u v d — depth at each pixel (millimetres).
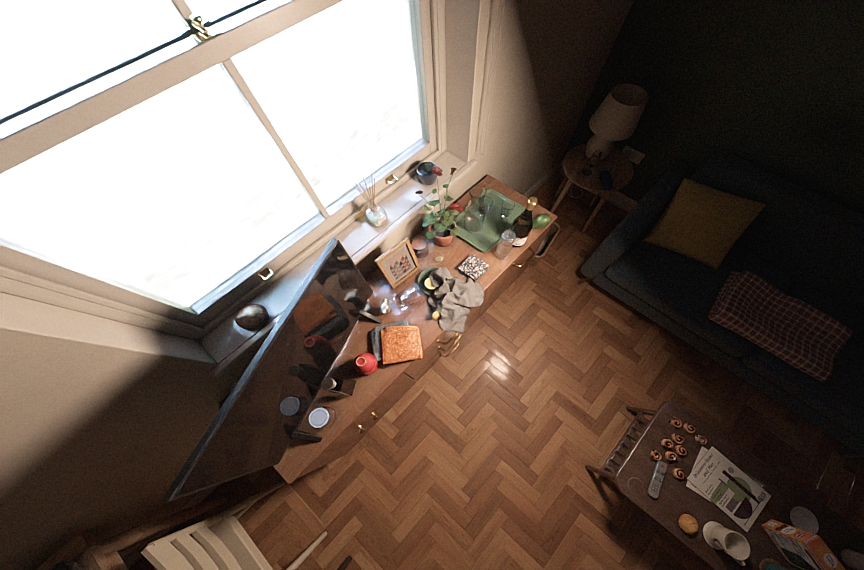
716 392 1898
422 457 1771
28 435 699
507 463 1756
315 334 935
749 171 1577
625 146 2056
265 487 1719
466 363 1980
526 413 1859
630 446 1635
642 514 1657
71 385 694
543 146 1956
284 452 1029
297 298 791
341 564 1583
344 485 1720
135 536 1181
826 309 1653
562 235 2354
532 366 1969
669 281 1714
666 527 1293
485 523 1646
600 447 1784
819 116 1389
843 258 1554
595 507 1671
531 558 1587
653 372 1948
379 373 1182
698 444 1414
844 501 1672
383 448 1791
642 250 1804
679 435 1430
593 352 2001
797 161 1552
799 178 1596
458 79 1056
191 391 1018
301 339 870
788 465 1741
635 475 1368
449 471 1743
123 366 761
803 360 1483
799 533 1178
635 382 1925
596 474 1731
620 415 1851
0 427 641
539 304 2134
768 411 1853
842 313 1642
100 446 883
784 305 1604
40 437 724
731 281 1681
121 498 1132
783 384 1557
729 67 1461
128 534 1169
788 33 1273
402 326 1212
